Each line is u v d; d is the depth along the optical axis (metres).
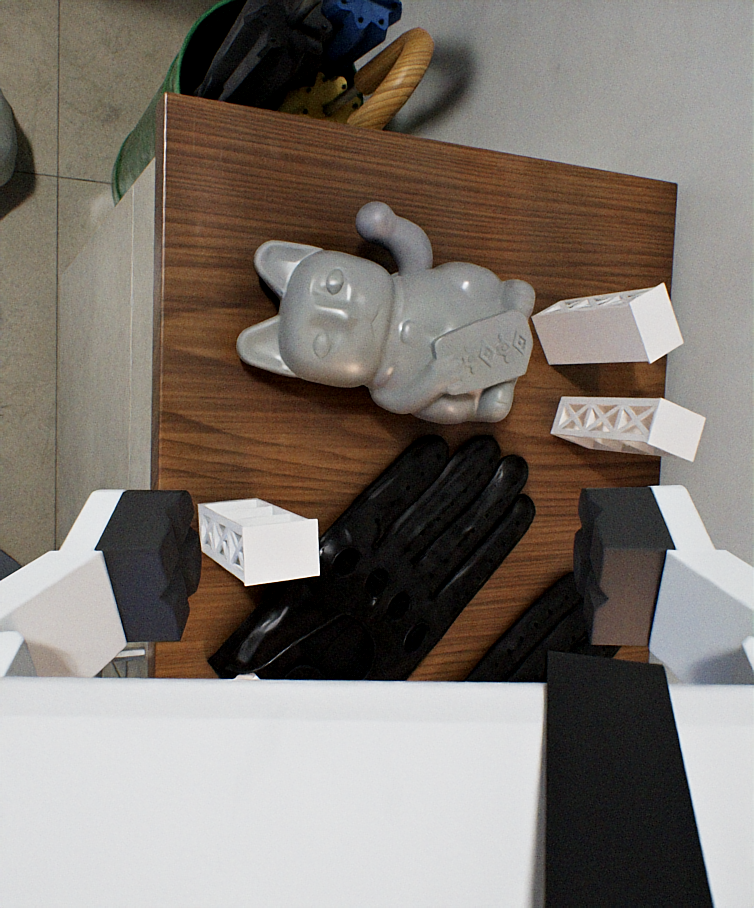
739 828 0.067
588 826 0.063
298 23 0.710
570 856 0.060
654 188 0.580
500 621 0.557
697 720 0.076
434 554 0.522
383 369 0.449
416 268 0.460
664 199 0.584
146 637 0.126
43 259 1.277
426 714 0.079
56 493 1.312
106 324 0.715
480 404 0.461
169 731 0.078
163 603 0.122
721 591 0.103
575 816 0.064
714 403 0.576
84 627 0.117
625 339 0.481
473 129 0.856
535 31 0.761
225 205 0.459
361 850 0.068
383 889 0.065
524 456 0.554
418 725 0.077
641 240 0.579
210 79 0.841
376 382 0.456
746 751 0.073
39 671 0.112
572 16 0.713
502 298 0.458
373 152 0.492
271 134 0.466
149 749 0.077
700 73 0.587
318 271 0.430
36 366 1.285
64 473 1.057
